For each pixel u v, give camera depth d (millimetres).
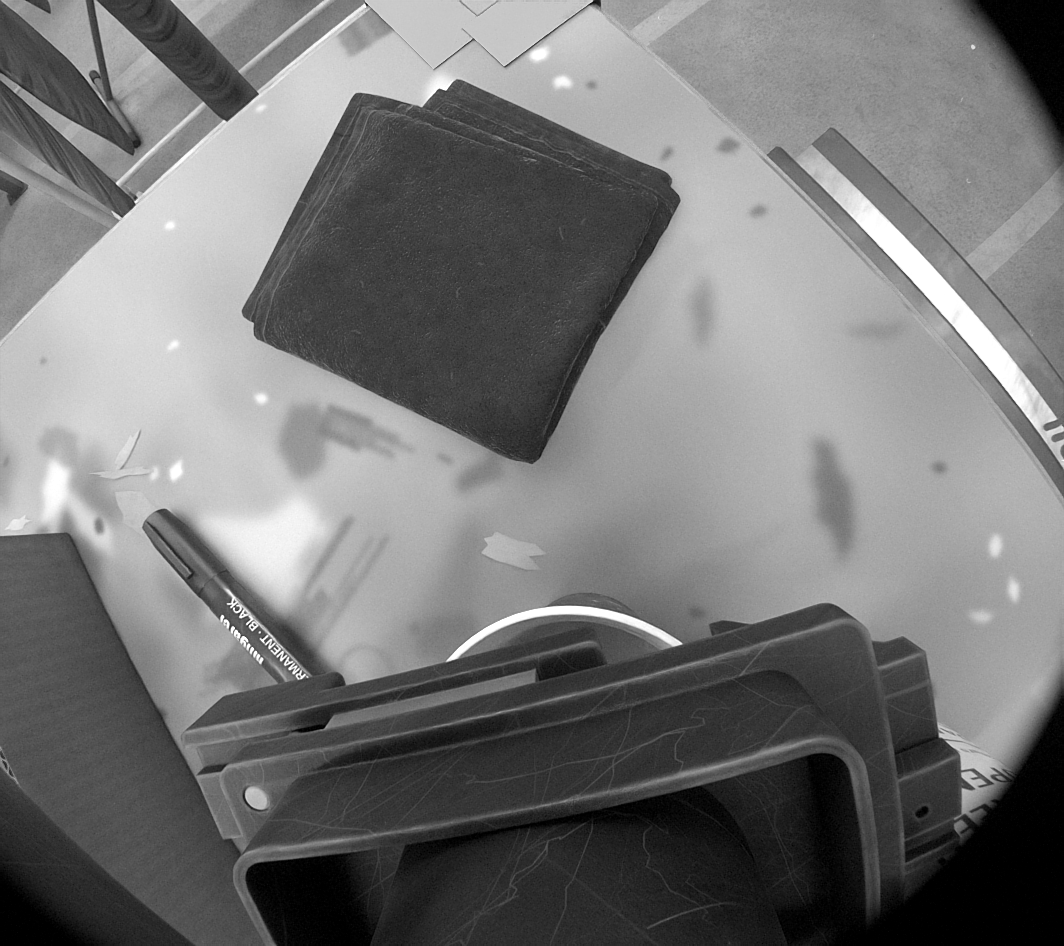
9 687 210
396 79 285
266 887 75
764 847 78
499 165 244
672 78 252
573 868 57
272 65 1427
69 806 198
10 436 315
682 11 1192
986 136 1009
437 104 269
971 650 195
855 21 1100
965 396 208
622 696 81
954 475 205
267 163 296
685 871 58
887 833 75
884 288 220
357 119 275
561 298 232
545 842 62
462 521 248
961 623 197
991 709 189
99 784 215
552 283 235
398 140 260
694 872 58
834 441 218
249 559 268
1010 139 995
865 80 1082
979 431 205
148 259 306
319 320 258
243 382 281
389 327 249
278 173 294
